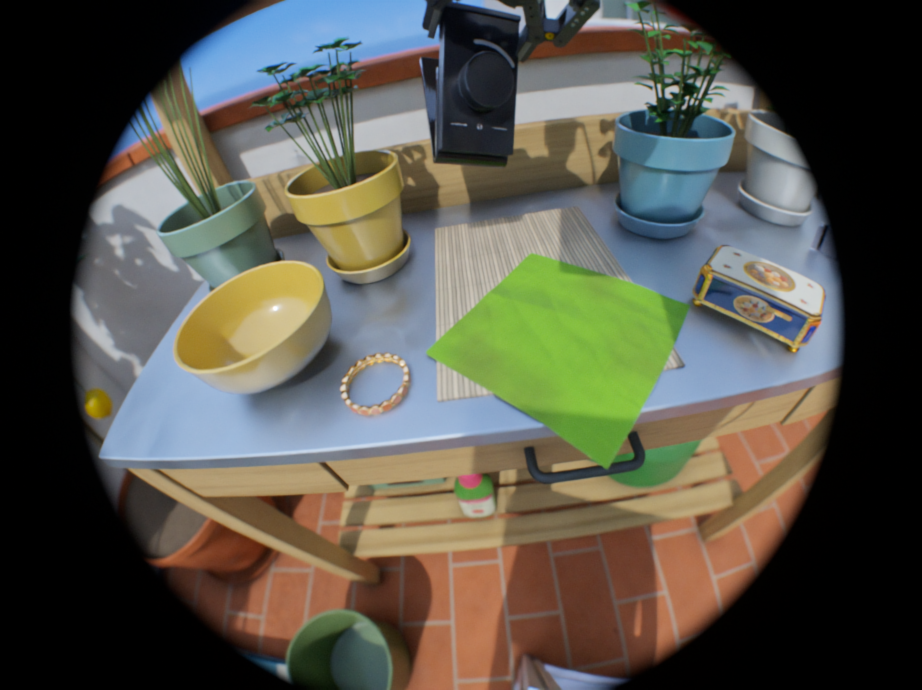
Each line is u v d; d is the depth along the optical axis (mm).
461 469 343
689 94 302
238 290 347
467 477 618
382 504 828
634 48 426
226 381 256
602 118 455
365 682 699
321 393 306
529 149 484
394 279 416
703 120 358
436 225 499
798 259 335
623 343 288
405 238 448
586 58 453
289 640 783
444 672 709
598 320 312
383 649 757
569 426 249
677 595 739
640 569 804
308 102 284
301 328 270
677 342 285
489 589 834
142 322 761
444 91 271
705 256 361
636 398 253
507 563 873
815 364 242
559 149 485
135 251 624
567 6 228
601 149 486
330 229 353
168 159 308
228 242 365
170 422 306
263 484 349
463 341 319
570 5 215
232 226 357
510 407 267
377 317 370
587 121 457
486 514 755
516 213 488
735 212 417
